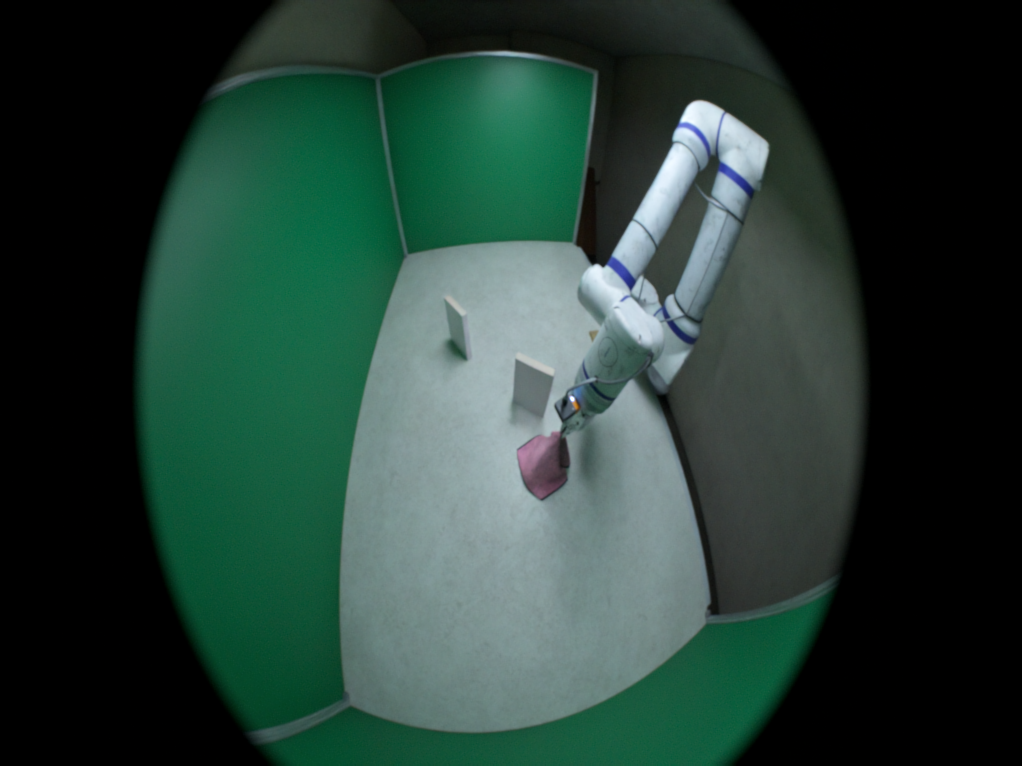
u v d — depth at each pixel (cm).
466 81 73.0
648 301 65.4
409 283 119.6
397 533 57.5
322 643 29.8
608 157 219.0
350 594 45.8
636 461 68.9
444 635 44.2
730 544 88.3
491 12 83.5
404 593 49.0
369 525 57.6
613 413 78.6
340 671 31.0
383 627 42.9
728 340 103.7
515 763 18.2
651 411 78.8
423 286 117.3
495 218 131.7
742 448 90.6
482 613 48.0
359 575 49.4
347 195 61.6
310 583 34.4
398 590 49.2
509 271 123.7
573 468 68.8
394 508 61.2
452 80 71.4
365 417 76.6
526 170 112.0
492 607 48.9
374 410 78.3
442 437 73.9
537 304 108.7
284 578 26.0
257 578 18.0
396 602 47.3
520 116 89.5
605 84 156.7
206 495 10.4
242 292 22.1
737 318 92.6
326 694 21.3
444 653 41.6
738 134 15.2
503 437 74.3
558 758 17.6
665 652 35.3
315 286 50.1
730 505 96.1
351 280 72.0
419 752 18.9
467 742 25.2
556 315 104.9
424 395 82.0
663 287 174.1
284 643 17.7
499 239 142.1
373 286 92.1
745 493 82.8
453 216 126.8
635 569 51.3
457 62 64.6
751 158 15.1
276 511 29.5
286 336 38.5
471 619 47.1
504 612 48.3
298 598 28.2
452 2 62.1
